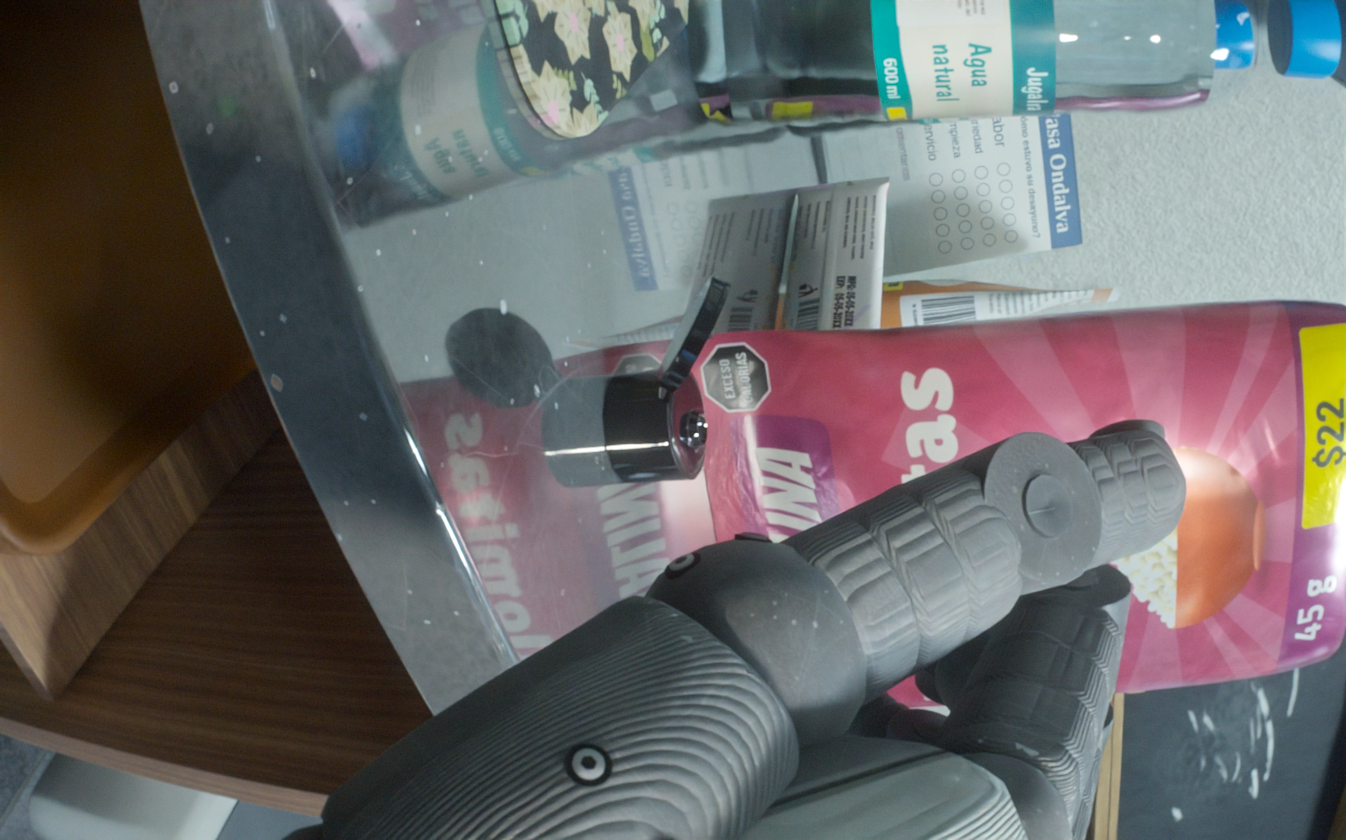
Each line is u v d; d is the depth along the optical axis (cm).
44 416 36.0
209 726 36.2
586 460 23.0
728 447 30.9
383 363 15.4
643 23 27.1
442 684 19.4
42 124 34.8
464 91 18.0
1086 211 61.9
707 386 30.4
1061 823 8.7
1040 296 50.0
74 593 40.9
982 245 56.6
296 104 13.0
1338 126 56.2
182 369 46.5
